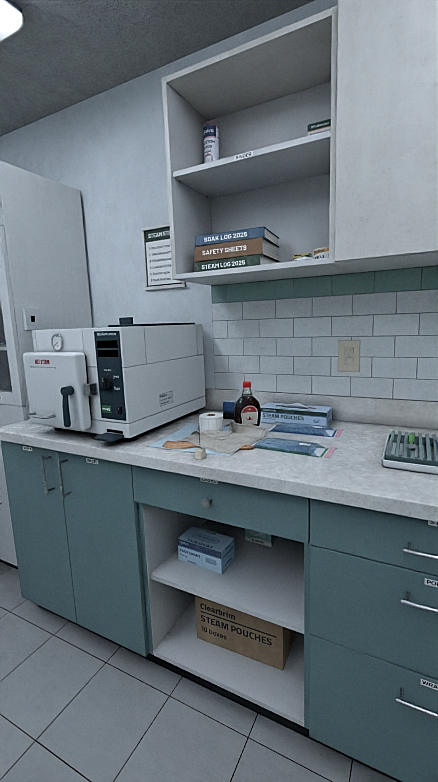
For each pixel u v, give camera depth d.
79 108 1.834
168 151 1.312
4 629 1.623
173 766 1.097
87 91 1.746
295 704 1.148
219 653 1.335
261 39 1.111
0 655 1.493
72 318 1.882
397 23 0.937
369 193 1.026
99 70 1.606
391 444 1.069
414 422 1.344
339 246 1.084
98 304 1.981
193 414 1.659
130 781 1.065
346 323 1.409
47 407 1.346
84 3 1.273
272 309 1.535
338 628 0.975
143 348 1.297
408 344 1.323
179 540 1.377
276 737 1.165
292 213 1.429
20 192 1.610
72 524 1.422
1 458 1.804
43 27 1.368
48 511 1.480
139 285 1.836
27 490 1.524
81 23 1.356
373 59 0.973
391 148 0.986
